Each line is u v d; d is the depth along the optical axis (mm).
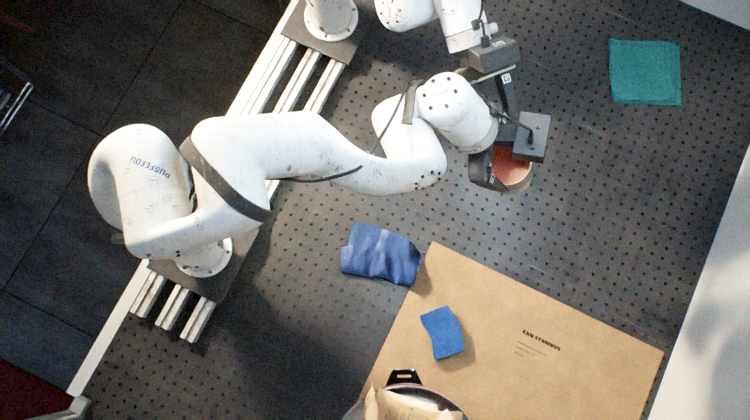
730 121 1500
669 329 1390
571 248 1426
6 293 2111
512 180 1159
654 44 1536
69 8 2344
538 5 1559
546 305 1392
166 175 805
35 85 2165
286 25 1494
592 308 1397
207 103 2273
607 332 1382
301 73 1480
